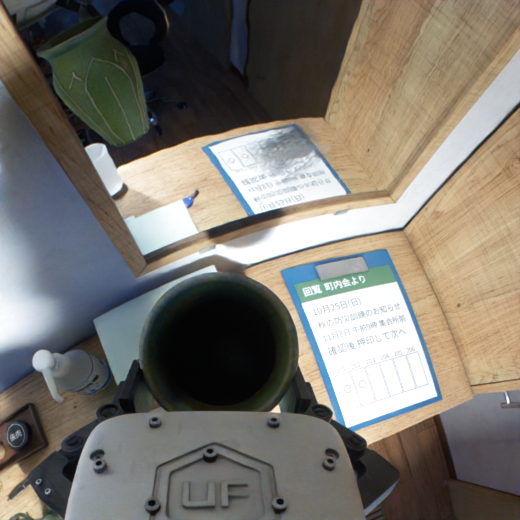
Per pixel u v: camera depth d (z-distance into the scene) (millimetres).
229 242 420
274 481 100
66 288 354
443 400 560
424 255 496
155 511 88
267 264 511
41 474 121
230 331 302
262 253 493
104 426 111
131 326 432
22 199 177
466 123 191
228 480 98
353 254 512
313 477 103
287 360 161
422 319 535
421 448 1525
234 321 273
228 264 493
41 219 215
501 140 192
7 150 118
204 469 101
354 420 554
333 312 524
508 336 404
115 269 370
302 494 97
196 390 263
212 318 256
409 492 1556
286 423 118
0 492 549
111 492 93
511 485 1086
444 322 537
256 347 308
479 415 1148
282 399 184
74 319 445
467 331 497
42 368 353
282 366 164
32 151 133
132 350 437
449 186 332
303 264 513
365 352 537
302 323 527
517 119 148
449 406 562
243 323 274
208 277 144
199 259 440
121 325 431
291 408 163
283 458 106
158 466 100
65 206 216
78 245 284
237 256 475
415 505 1568
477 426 1189
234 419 117
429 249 473
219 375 320
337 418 553
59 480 120
